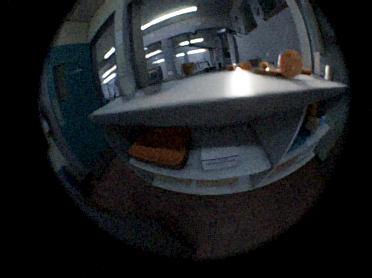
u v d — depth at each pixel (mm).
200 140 606
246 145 465
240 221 200
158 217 295
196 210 388
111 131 383
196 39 7435
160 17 2791
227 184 490
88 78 648
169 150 467
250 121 618
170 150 466
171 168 386
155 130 678
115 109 187
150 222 189
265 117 394
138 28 543
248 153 407
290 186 239
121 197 381
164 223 244
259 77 233
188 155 479
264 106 115
